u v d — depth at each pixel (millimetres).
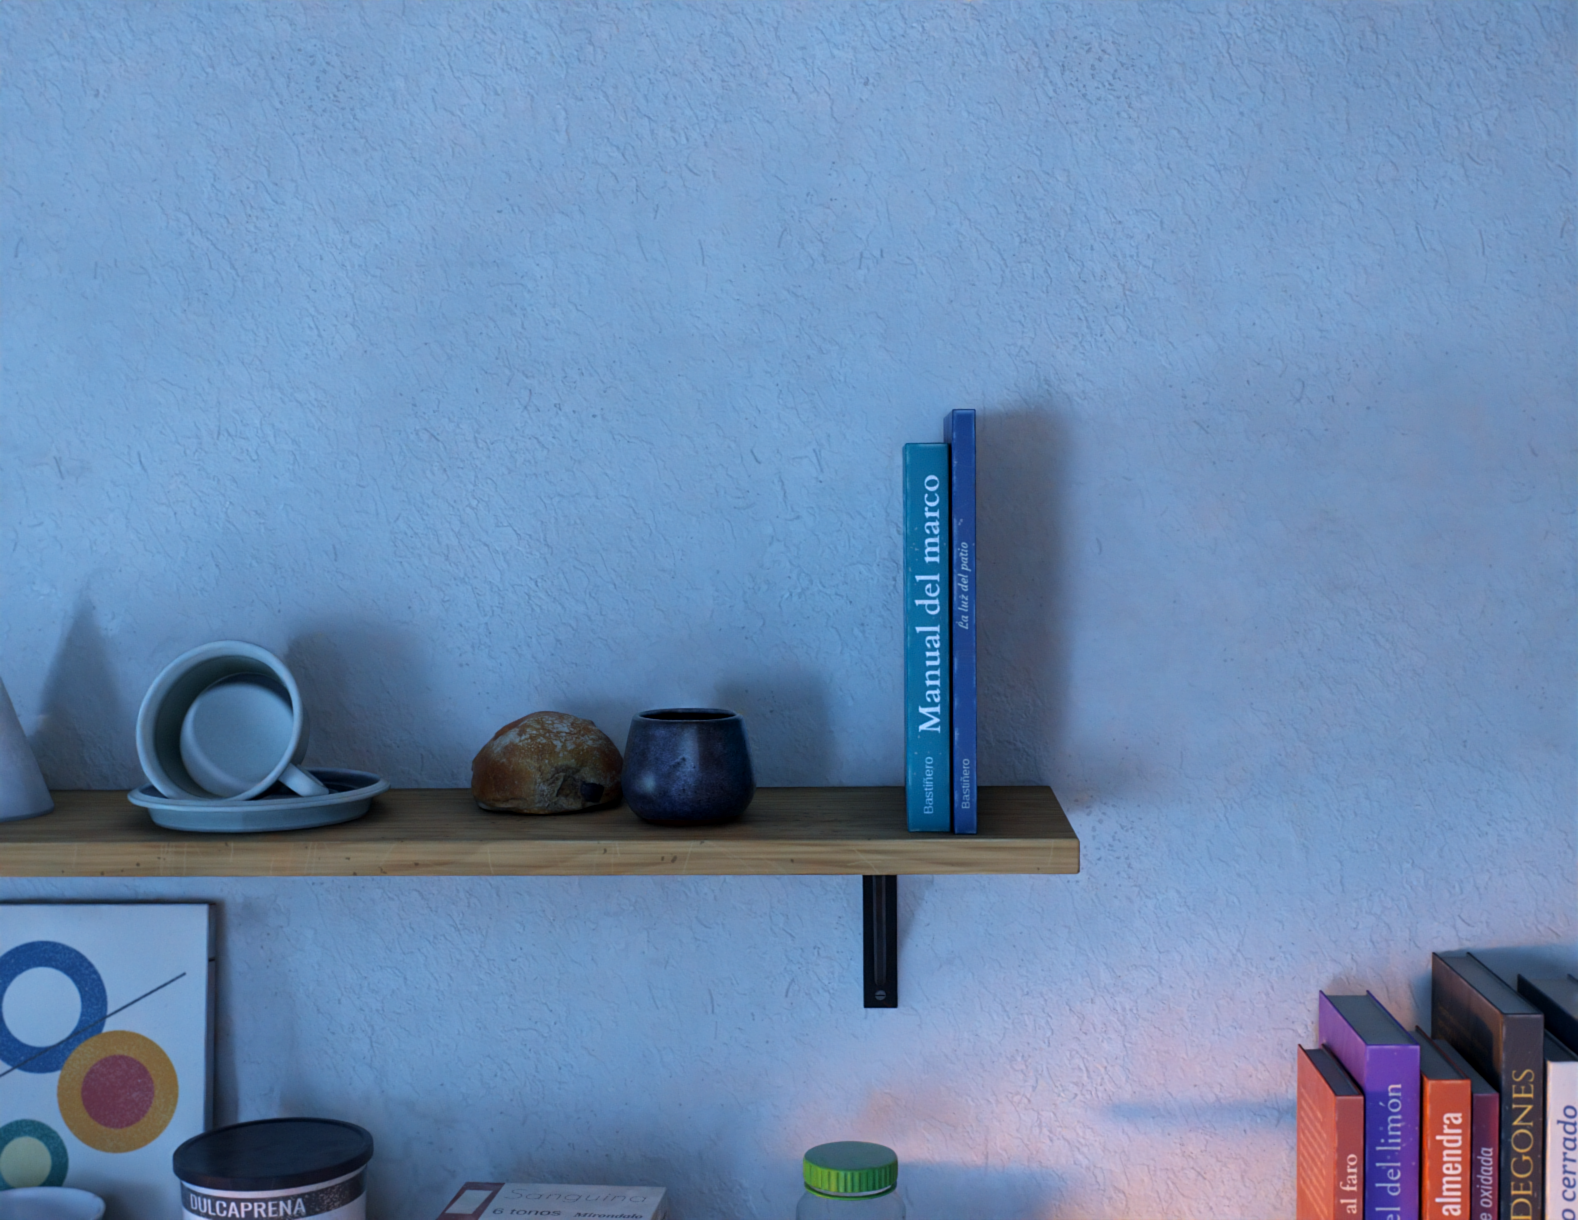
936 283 1457
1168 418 1458
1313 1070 1369
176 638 1491
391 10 1457
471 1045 1504
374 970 1502
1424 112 1438
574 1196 1418
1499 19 1432
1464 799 1469
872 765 1481
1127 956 1484
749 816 1352
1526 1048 1306
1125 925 1482
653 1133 1504
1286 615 1464
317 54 1460
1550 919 1472
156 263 1474
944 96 1448
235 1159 1373
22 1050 1479
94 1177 1470
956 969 1488
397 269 1468
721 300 1462
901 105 1449
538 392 1471
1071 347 1457
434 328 1470
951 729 1317
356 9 1457
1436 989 1462
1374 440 1454
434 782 1492
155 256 1473
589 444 1472
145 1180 1469
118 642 1492
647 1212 1386
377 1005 1504
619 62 1454
